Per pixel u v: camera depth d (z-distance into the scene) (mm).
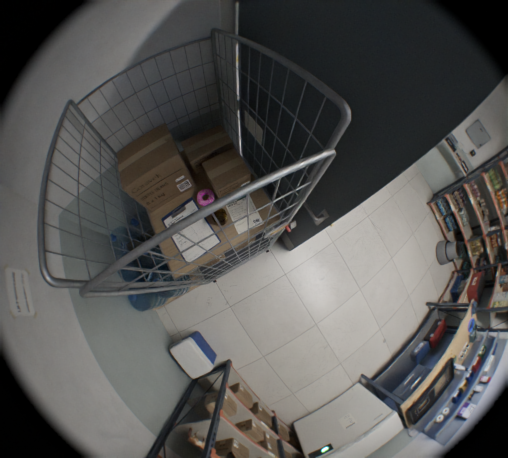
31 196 430
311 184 515
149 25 285
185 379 1244
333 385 1508
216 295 1728
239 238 953
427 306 1811
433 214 2227
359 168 532
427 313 1782
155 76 564
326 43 307
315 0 188
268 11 322
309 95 523
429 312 1787
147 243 271
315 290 1809
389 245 2004
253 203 1008
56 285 177
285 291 1788
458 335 859
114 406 399
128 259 262
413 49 138
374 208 2120
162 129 738
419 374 916
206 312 1673
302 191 636
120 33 234
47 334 303
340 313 1756
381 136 385
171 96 736
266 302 1747
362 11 143
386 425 651
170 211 963
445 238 2137
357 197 616
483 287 1191
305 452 745
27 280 307
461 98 121
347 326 1719
